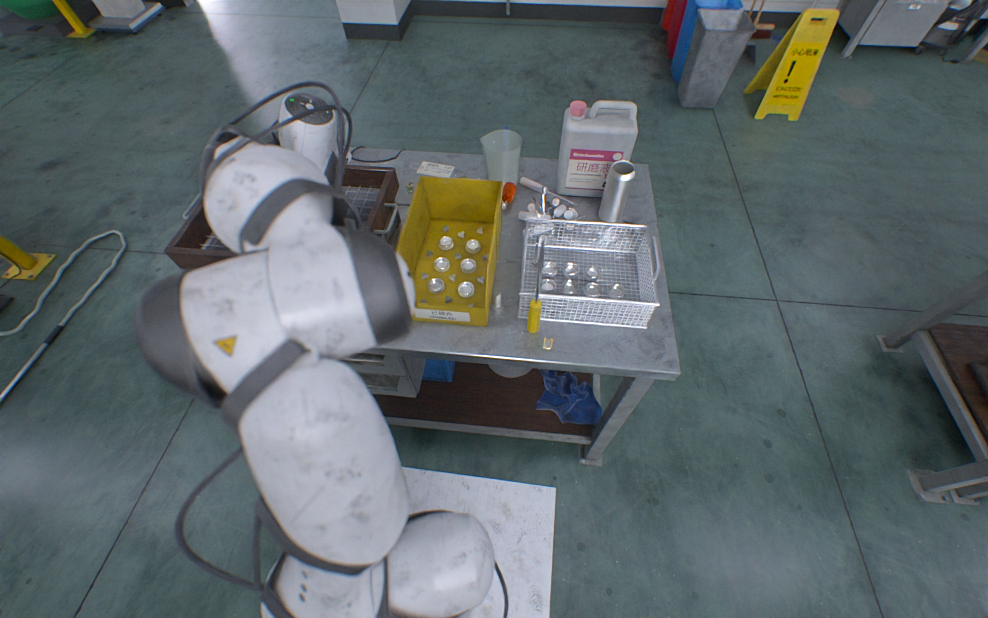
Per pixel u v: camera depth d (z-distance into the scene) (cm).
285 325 31.9
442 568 43.1
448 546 44.4
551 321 98.7
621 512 152.8
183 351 30.2
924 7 310.3
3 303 206.1
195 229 94.2
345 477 31.2
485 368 166.2
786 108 288.4
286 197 34.5
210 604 138.0
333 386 30.9
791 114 290.5
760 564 143.3
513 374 160.8
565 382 161.9
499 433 153.4
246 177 33.9
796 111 289.0
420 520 47.5
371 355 99.6
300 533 32.9
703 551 145.6
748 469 161.0
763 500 154.7
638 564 143.5
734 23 279.7
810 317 200.2
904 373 183.3
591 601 137.7
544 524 80.0
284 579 41.8
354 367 111.0
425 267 107.9
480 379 163.5
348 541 34.1
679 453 164.6
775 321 199.1
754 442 166.8
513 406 157.2
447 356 95.5
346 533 33.5
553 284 103.2
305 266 33.0
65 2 361.5
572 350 94.3
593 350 94.3
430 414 155.6
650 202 121.9
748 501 154.5
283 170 35.4
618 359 92.9
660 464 162.2
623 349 94.3
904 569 142.2
